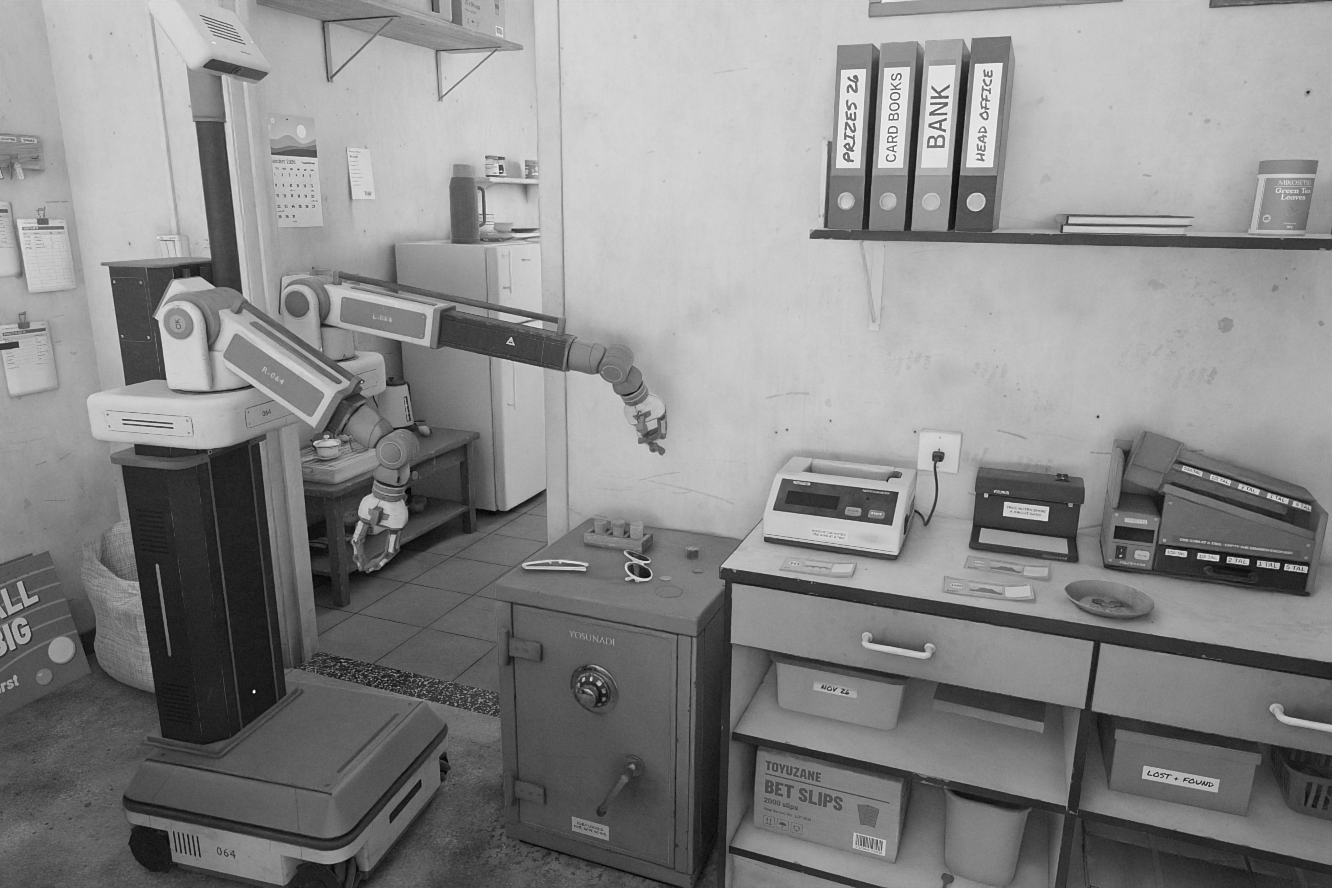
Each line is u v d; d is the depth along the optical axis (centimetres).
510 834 210.3
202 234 263.8
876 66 164.0
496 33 420.7
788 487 186.6
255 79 183.6
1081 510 192.3
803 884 191.5
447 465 390.3
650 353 220.4
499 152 495.6
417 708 221.3
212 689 200.1
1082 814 162.6
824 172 171.2
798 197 198.8
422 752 216.3
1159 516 167.8
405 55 416.0
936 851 191.2
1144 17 168.0
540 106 214.7
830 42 189.0
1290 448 175.5
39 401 276.8
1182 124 169.7
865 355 201.4
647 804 193.8
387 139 410.5
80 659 285.5
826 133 193.5
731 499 221.5
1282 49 161.6
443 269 410.2
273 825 188.5
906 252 193.2
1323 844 154.1
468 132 467.2
